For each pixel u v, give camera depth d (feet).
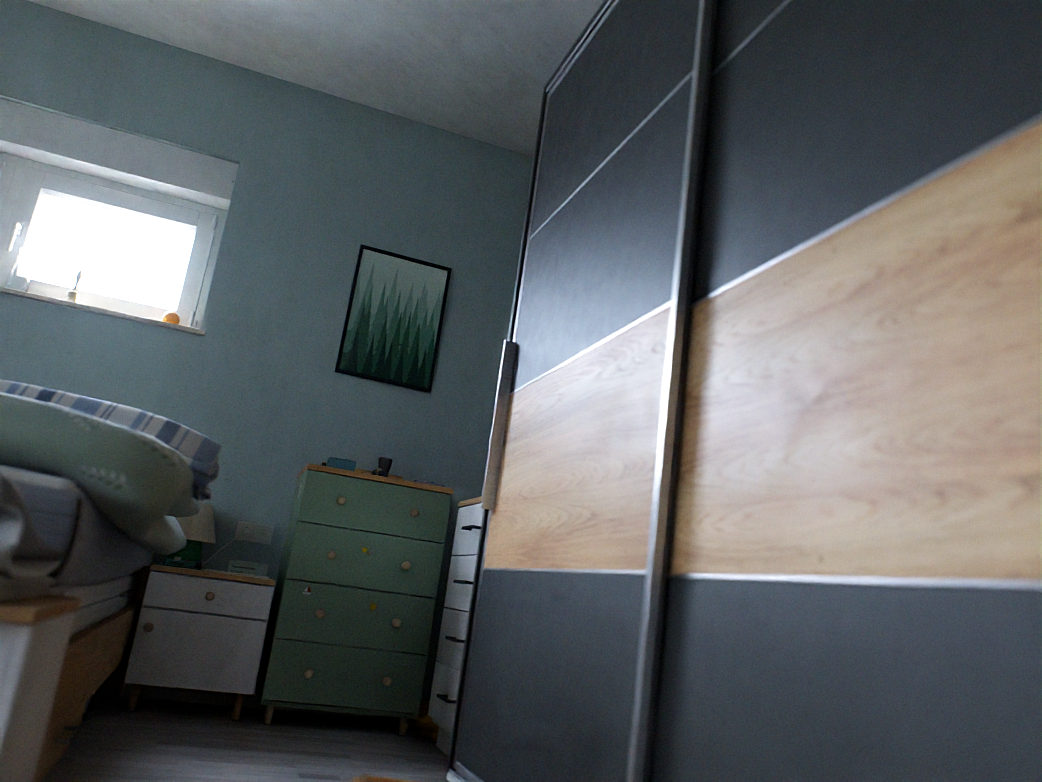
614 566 5.215
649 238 5.737
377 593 10.864
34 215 12.043
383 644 10.770
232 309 12.286
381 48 12.111
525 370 7.751
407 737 10.732
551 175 8.256
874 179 3.828
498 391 8.037
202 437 7.063
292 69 12.907
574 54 8.366
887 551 3.291
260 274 12.519
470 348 13.427
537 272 8.029
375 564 10.924
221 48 12.626
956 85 3.460
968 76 3.406
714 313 4.945
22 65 11.936
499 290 13.790
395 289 13.159
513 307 8.407
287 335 12.485
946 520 3.054
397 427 12.786
